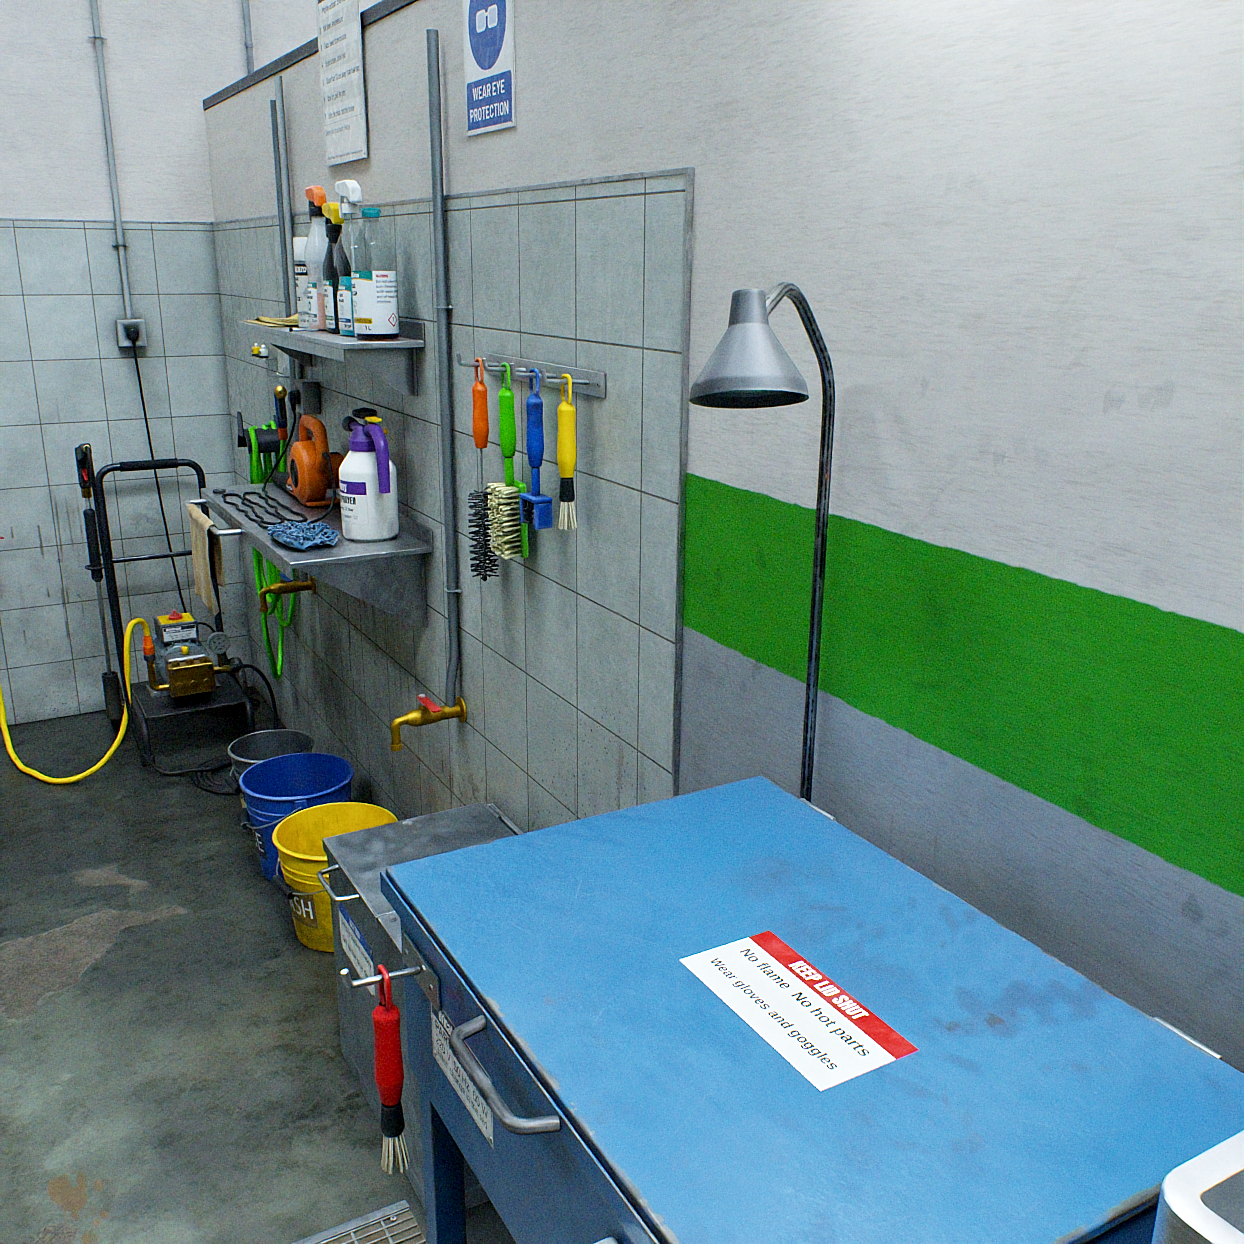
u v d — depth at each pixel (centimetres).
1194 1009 100.2
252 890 294.5
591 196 168.5
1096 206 97.6
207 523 273.3
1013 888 116.5
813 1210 77.9
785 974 103.6
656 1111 86.8
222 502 289.0
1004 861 117.1
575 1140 85.1
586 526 184.1
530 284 189.4
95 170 367.5
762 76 132.8
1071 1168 81.7
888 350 121.3
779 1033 95.7
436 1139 127.3
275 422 349.1
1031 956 106.7
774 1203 78.4
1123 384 97.7
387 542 249.5
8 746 369.7
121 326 377.8
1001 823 116.7
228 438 407.6
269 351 344.7
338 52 254.0
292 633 369.1
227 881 298.7
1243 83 85.5
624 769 184.3
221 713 408.9
